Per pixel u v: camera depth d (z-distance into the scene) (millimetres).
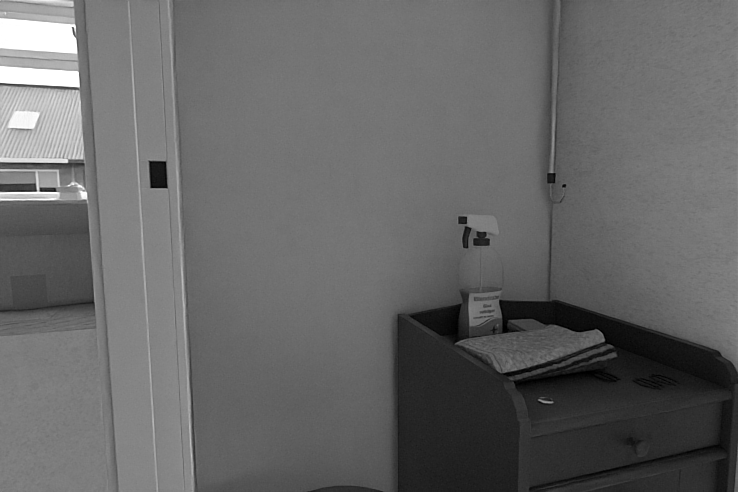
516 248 1239
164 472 607
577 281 1170
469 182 1179
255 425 1074
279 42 1009
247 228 1026
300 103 1034
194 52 960
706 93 854
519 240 1240
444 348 876
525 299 1263
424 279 1167
